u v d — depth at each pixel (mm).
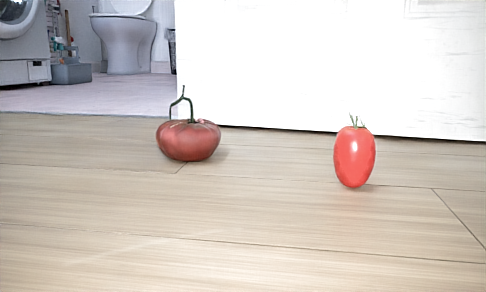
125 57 2874
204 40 870
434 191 499
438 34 734
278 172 571
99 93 1620
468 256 338
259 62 844
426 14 738
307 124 843
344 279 302
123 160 627
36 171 566
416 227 394
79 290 285
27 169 575
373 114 798
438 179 545
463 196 481
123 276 304
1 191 484
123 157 645
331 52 797
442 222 406
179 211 428
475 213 430
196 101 907
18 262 322
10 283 293
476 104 740
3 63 1649
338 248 350
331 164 615
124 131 854
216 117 901
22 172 561
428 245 357
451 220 411
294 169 586
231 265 321
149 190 492
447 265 324
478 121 745
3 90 1708
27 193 478
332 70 804
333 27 785
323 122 832
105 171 569
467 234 380
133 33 2817
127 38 2814
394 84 775
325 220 409
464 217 419
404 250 348
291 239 366
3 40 1640
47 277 301
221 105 891
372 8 757
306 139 791
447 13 728
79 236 369
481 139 750
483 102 736
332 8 789
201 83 894
